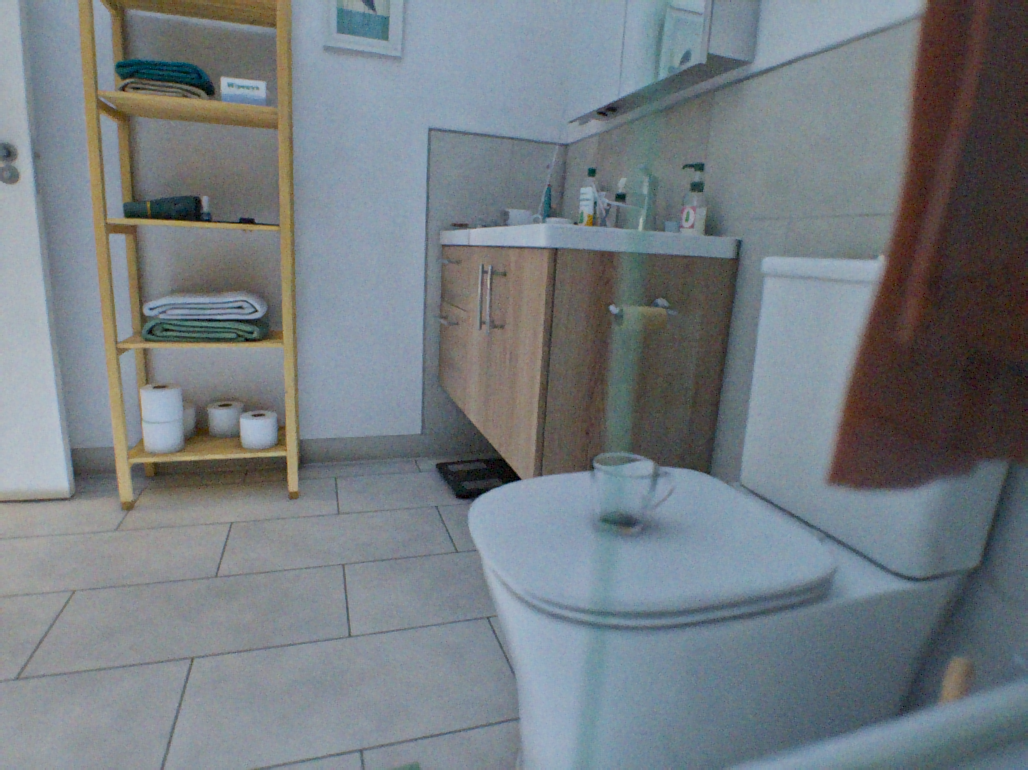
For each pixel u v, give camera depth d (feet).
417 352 7.141
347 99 6.259
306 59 6.048
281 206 5.397
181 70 5.113
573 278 3.867
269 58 5.941
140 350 6.075
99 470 6.305
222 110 5.238
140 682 3.431
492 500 2.731
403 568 4.888
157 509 5.650
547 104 6.936
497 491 2.841
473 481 6.609
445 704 3.435
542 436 4.069
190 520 5.476
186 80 5.125
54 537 4.997
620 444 0.612
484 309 5.222
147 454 5.639
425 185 6.720
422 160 6.646
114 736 3.035
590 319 3.974
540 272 3.905
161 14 5.563
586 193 6.047
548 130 7.012
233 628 3.986
